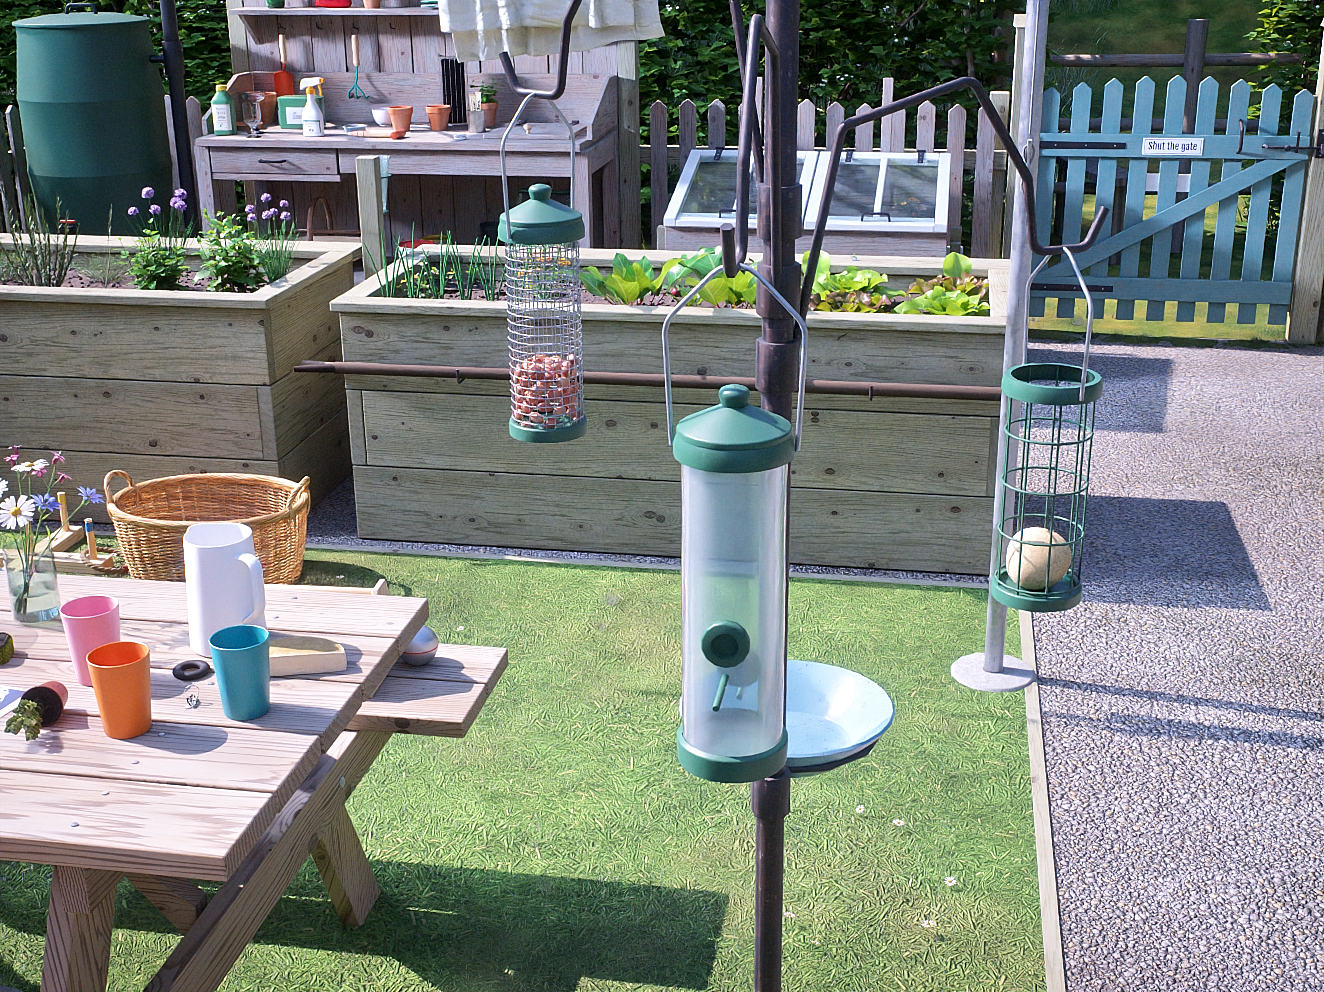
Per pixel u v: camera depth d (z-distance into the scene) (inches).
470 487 176.64
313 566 173.69
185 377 178.29
